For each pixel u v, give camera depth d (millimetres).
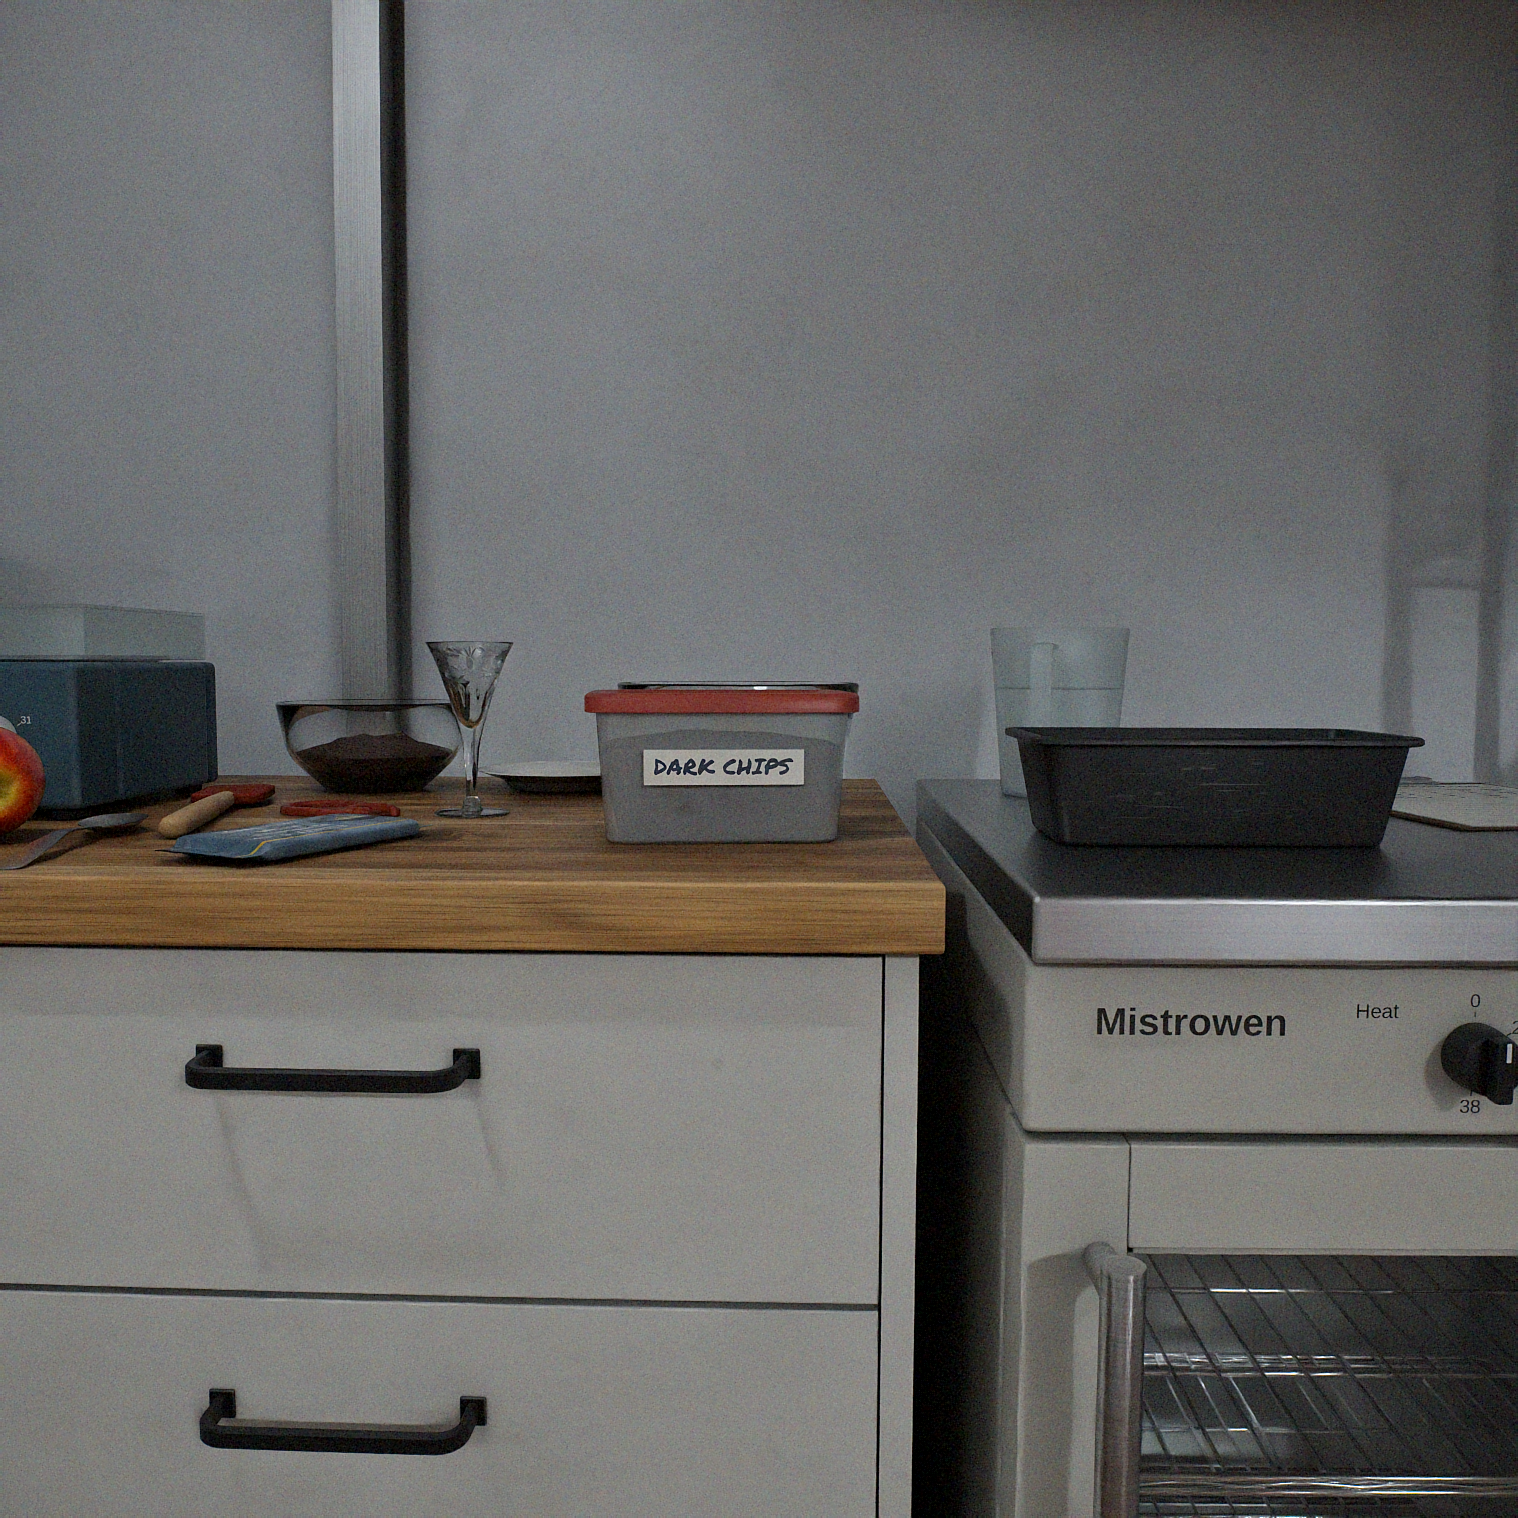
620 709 796
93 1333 725
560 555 1388
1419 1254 666
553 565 1389
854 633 1385
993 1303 763
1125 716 1385
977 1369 827
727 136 1348
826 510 1374
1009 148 1345
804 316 1360
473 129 1360
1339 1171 660
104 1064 713
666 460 1376
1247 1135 677
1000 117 1343
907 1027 697
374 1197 714
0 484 1403
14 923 694
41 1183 720
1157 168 1344
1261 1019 660
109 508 1401
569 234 1365
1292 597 1369
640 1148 707
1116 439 1363
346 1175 713
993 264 1354
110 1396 728
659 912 682
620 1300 722
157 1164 717
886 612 1384
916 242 1355
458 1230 714
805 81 1343
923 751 1396
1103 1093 665
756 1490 719
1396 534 1357
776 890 679
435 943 687
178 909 690
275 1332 722
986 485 1371
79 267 1382
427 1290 717
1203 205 1345
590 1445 720
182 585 1405
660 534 1382
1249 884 675
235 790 1038
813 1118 703
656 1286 712
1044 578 1377
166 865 728
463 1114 709
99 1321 724
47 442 1398
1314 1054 660
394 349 1370
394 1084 672
